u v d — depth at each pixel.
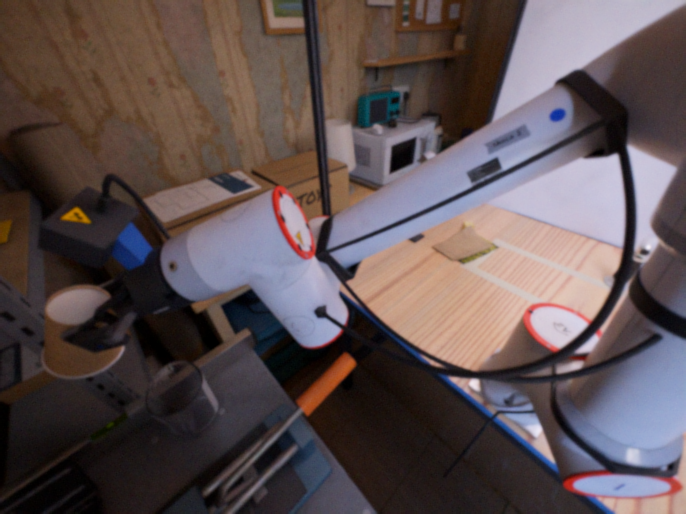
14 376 0.777
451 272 0.894
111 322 0.306
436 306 0.785
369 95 1.413
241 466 0.396
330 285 0.324
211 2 0.966
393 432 1.196
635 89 0.199
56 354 0.340
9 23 0.715
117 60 0.876
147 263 0.276
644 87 0.192
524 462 1.090
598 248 0.954
